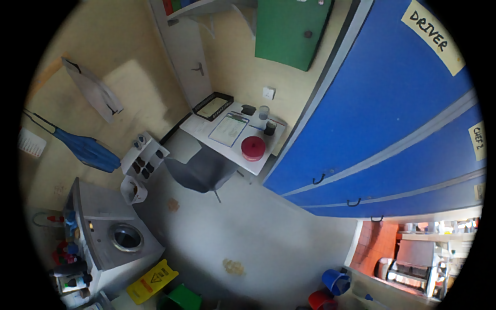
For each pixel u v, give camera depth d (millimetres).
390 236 926
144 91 838
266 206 1260
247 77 688
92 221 317
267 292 775
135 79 652
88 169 470
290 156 502
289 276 873
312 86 508
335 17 154
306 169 510
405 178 159
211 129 804
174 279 739
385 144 169
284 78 564
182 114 1629
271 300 716
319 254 984
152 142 1280
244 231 1122
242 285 816
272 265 947
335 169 379
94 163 525
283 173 699
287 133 976
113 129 679
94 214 374
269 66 539
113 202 721
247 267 930
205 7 184
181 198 1226
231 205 1245
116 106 603
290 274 886
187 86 1143
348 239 1037
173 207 1163
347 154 288
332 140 291
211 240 1047
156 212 1100
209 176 930
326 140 307
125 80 555
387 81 85
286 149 477
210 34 451
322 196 641
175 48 640
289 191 933
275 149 1311
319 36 215
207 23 375
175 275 733
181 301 462
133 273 411
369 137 195
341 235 1075
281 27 247
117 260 307
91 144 450
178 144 1567
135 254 505
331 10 135
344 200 511
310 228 1144
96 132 487
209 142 753
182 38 524
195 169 938
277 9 184
